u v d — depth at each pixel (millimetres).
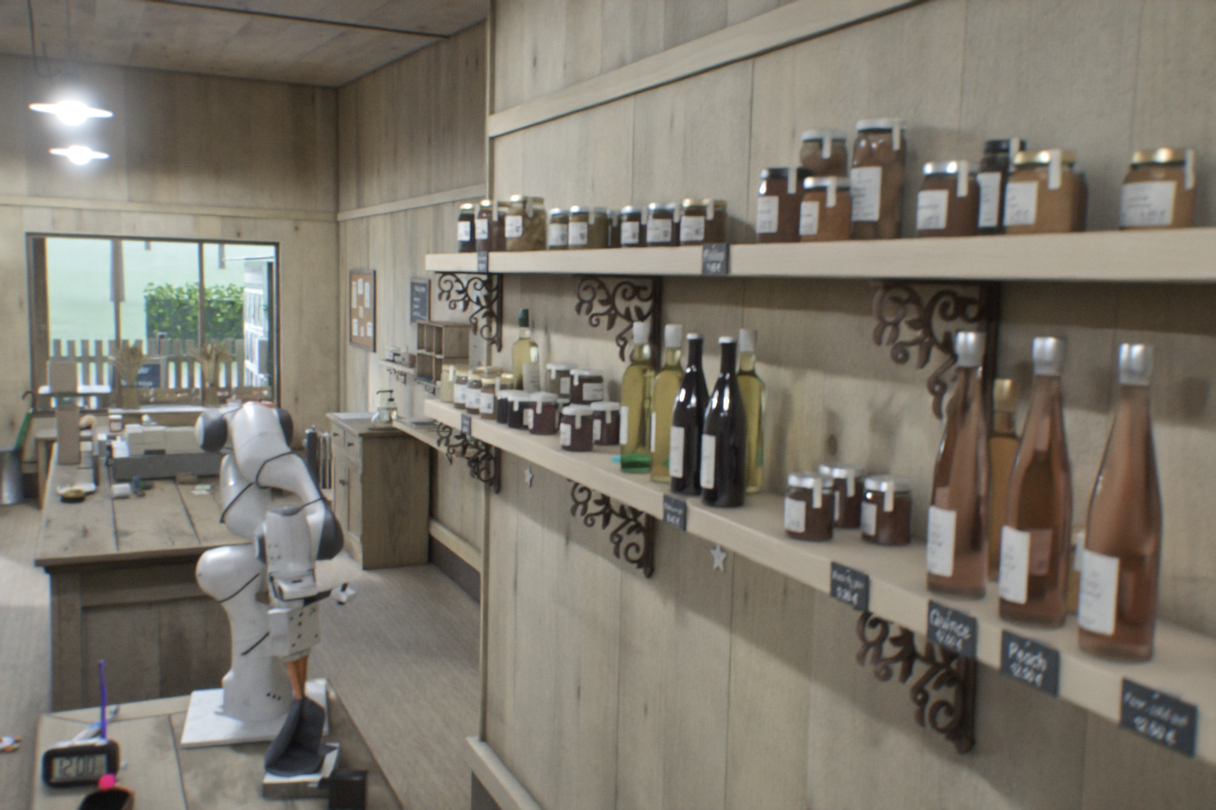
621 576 2749
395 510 6952
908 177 1755
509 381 3059
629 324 2514
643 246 2225
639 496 2146
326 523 2372
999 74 1579
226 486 2606
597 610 2885
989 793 1632
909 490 1770
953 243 1353
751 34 2122
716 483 1946
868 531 1711
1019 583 1306
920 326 1546
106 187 8844
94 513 4119
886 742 1840
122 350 8848
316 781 2166
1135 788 1405
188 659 3754
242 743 2445
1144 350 1175
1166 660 1210
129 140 8875
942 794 1722
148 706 2639
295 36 6906
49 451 8887
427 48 7032
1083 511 1464
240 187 9255
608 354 2785
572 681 3050
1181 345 1329
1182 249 1074
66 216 8751
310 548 2288
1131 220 1271
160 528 3908
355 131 8947
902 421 1781
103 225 8865
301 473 2461
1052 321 1502
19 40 7751
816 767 2020
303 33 6777
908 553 1655
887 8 1766
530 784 3366
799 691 2064
